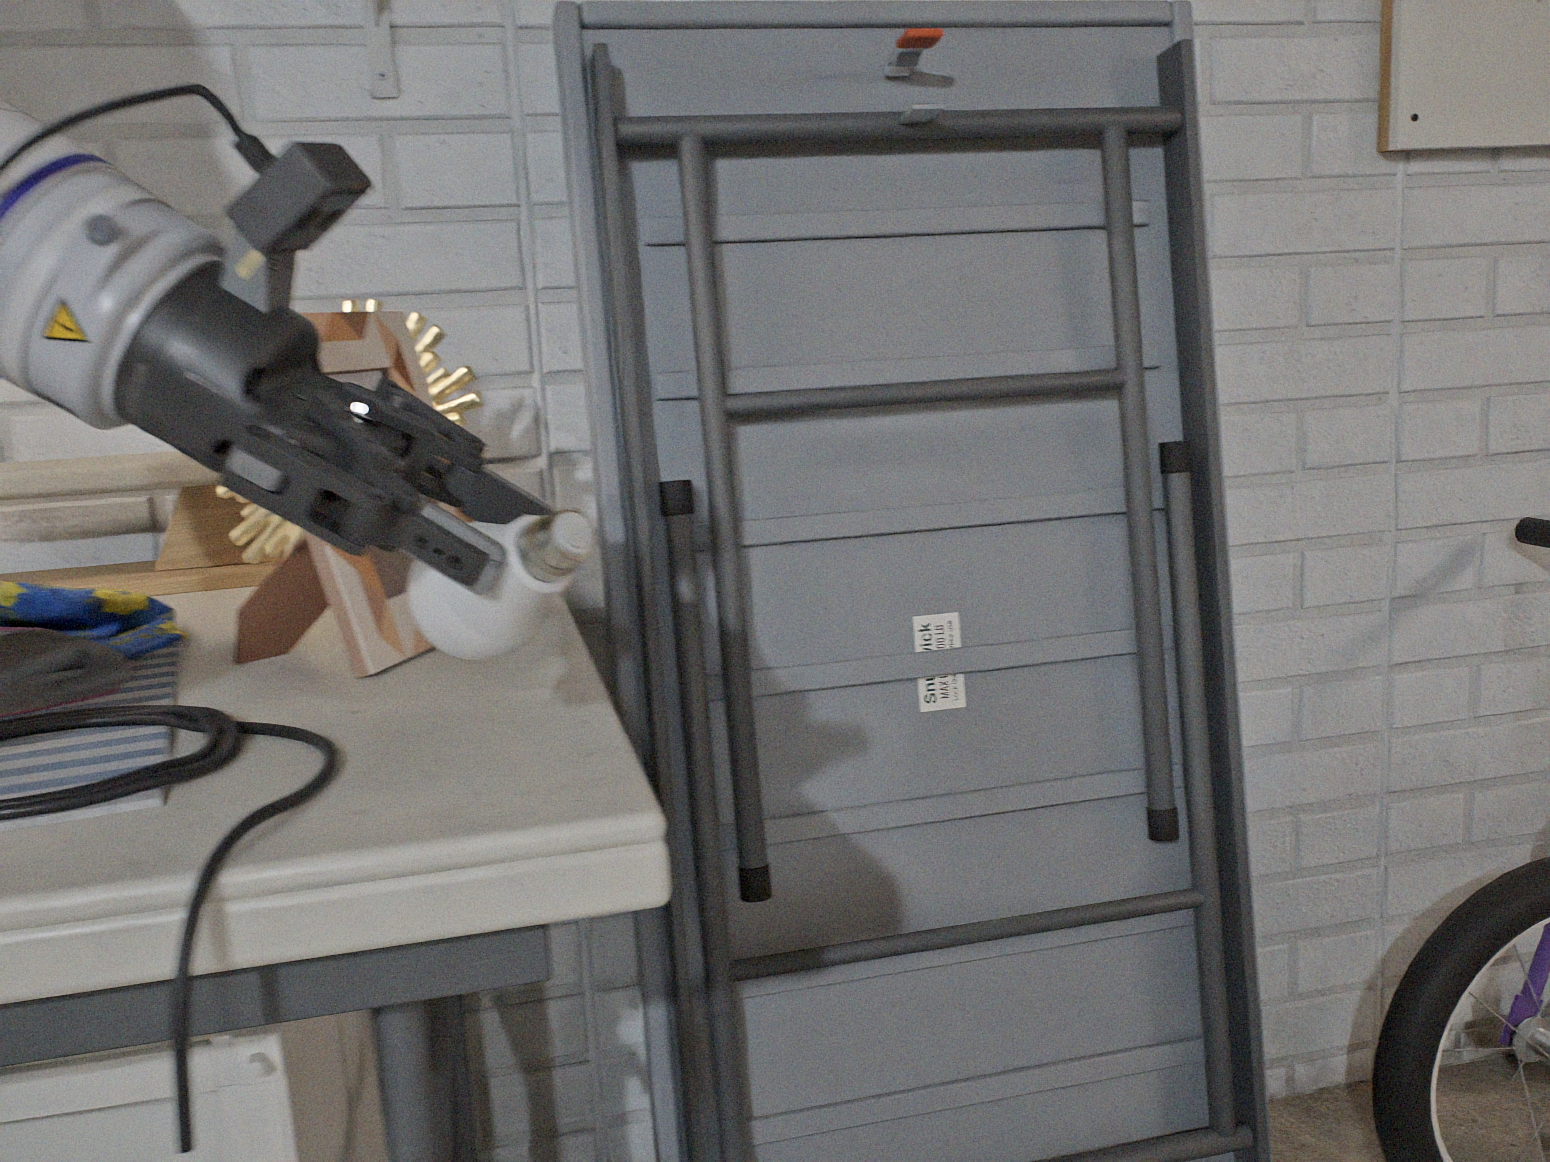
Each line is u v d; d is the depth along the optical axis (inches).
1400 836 62.84
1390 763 62.08
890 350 50.30
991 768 51.62
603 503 47.67
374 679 31.50
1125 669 52.74
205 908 20.57
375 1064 42.96
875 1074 50.91
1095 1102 52.94
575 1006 54.85
